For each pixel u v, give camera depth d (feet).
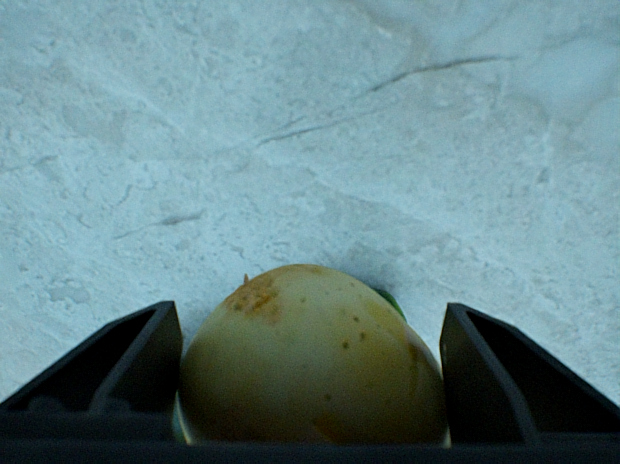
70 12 0.633
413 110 0.647
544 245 0.711
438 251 0.731
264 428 0.339
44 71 0.669
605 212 0.682
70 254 0.794
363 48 0.619
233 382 0.348
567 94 0.620
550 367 0.322
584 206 0.681
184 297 0.809
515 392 0.267
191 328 0.835
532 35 0.595
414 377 0.369
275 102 0.659
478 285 0.749
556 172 0.664
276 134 0.678
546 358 0.324
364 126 0.662
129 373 0.295
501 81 0.621
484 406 0.301
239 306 0.377
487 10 0.588
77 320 0.851
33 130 0.708
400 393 0.354
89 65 0.660
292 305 0.361
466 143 0.659
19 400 0.301
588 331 0.766
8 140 0.718
